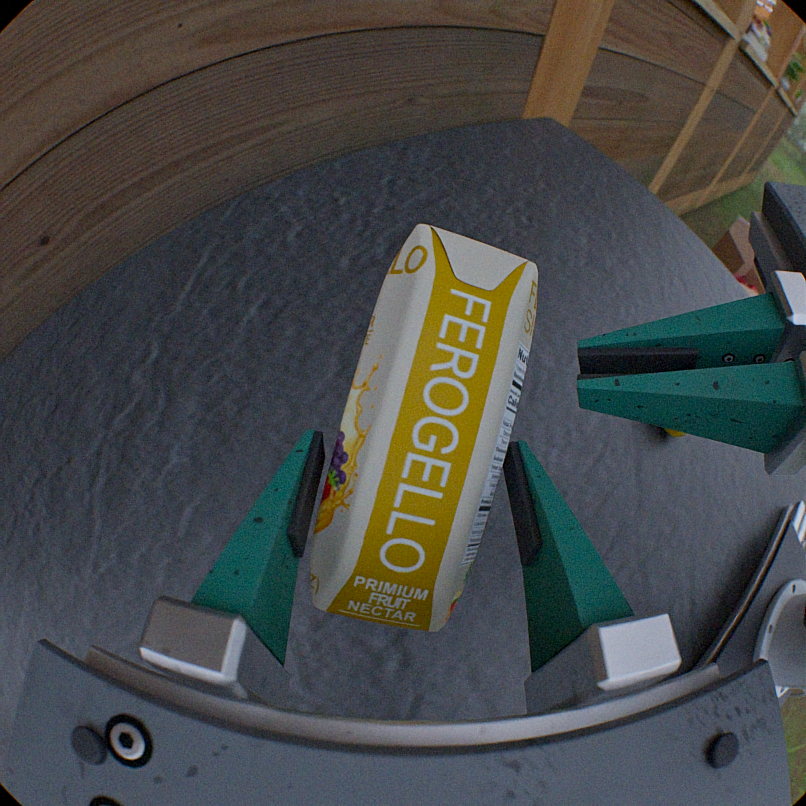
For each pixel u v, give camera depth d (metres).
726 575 0.246
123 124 0.229
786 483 0.286
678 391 0.069
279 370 0.286
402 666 0.215
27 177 0.185
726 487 0.279
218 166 0.354
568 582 0.060
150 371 0.277
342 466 0.089
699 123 0.861
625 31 0.390
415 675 0.213
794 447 0.053
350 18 0.260
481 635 0.226
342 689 0.205
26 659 0.159
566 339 0.320
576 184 0.424
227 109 0.296
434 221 0.362
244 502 0.247
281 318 0.304
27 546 0.203
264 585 0.058
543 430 0.285
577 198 0.410
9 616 0.170
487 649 0.222
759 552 0.254
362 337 0.303
